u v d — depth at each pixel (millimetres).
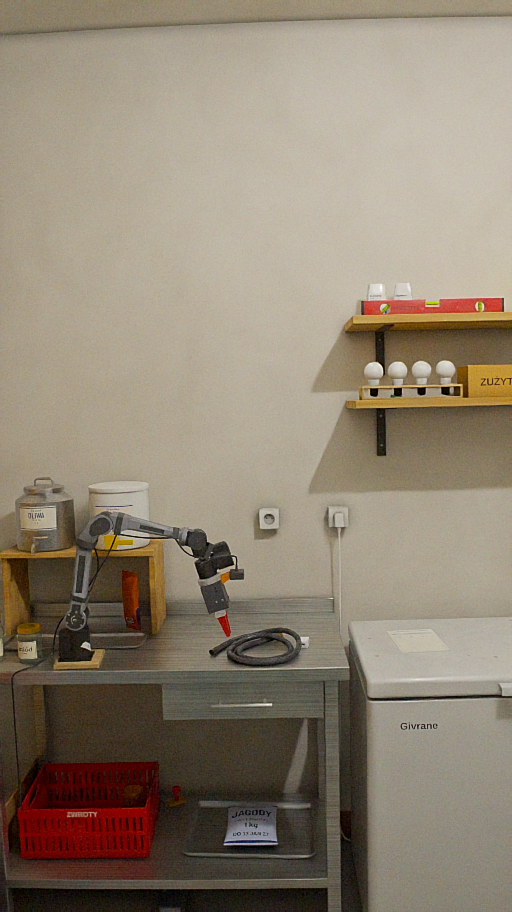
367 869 2022
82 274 2504
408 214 2466
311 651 2156
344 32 2427
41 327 2520
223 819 2420
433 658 2092
